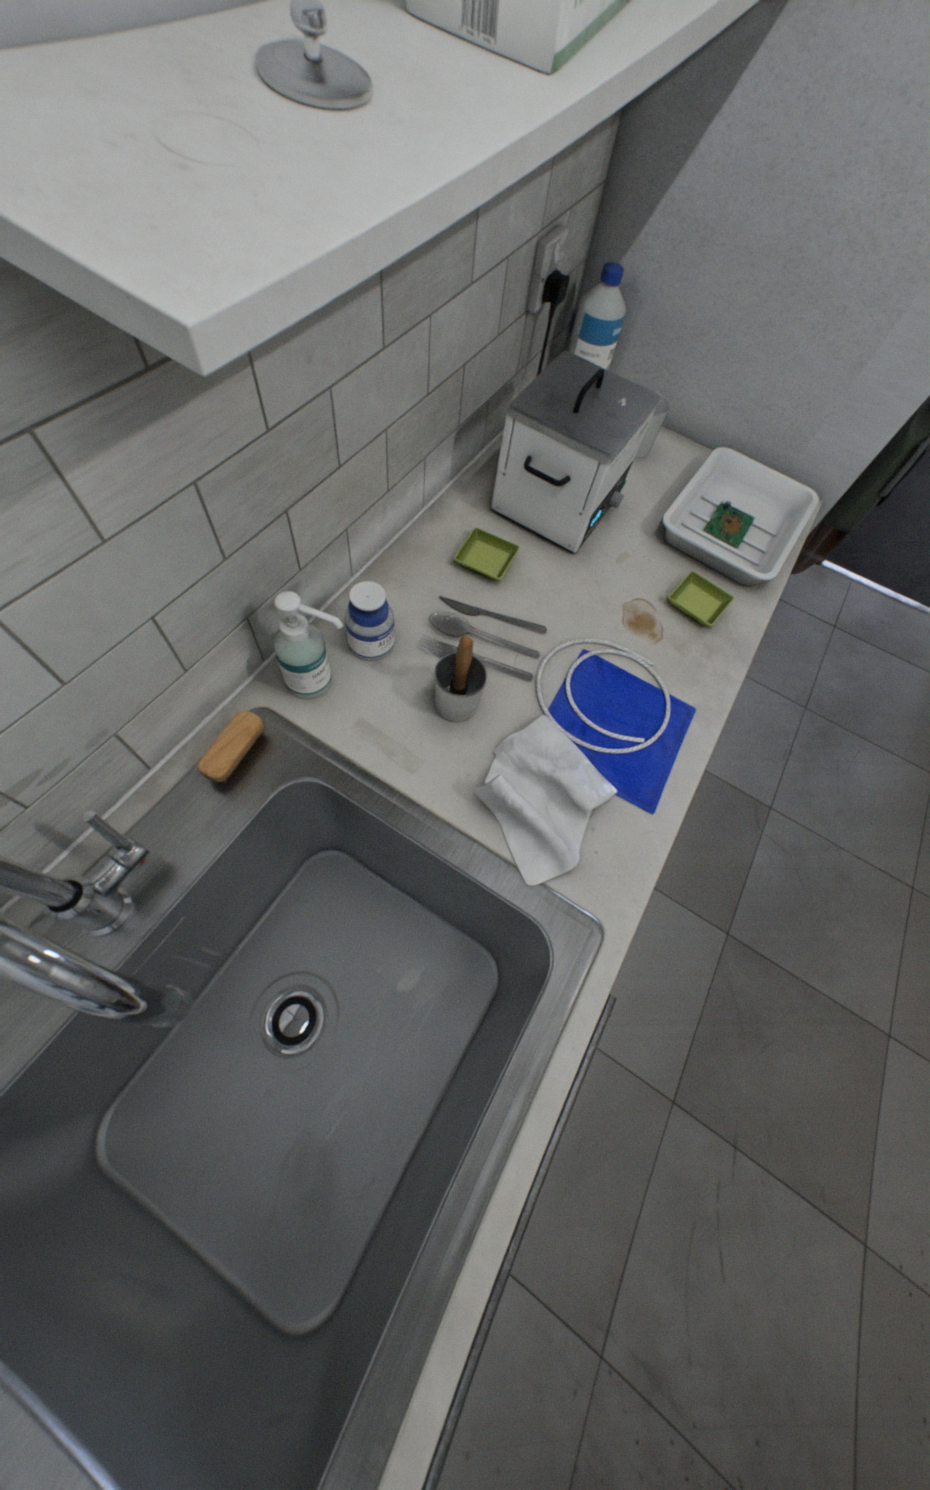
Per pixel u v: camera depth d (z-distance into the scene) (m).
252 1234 0.703
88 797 0.628
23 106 0.302
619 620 0.916
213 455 0.533
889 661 2.177
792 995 1.542
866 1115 1.433
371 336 0.640
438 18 0.438
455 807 0.727
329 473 0.698
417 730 0.773
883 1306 1.278
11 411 0.383
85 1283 0.569
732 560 0.952
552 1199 1.270
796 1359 1.220
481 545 0.949
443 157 0.355
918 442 1.081
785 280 0.933
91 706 0.563
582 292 1.091
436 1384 0.492
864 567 2.417
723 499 1.092
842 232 0.869
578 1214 1.265
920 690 2.125
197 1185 0.717
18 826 0.567
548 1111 0.584
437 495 0.995
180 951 0.695
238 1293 0.677
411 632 0.851
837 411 1.019
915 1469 1.188
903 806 1.874
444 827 0.709
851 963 1.605
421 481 0.920
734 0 0.587
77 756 0.582
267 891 0.838
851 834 1.800
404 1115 0.772
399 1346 0.496
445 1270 0.518
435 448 0.907
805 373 1.003
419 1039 0.815
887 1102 1.455
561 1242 1.240
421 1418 0.483
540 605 0.910
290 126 0.343
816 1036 1.502
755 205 0.894
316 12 0.348
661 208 0.950
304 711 0.765
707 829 1.744
